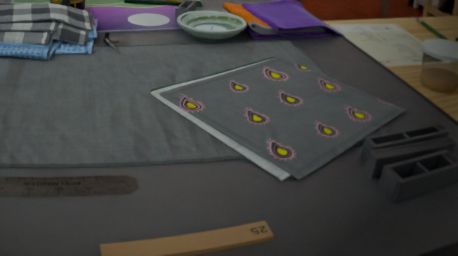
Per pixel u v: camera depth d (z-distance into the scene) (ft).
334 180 1.194
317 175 1.222
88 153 1.326
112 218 1.064
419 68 2.242
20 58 1.969
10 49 1.972
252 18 2.306
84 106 1.597
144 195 1.155
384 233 0.960
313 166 1.252
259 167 1.273
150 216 1.076
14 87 1.708
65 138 1.398
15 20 2.128
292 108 1.576
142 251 0.939
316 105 1.593
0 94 1.645
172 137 1.423
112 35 2.282
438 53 1.931
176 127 1.481
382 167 1.177
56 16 2.184
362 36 2.717
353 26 2.897
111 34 2.295
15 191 1.134
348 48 2.159
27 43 2.002
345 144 1.344
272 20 2.290
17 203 1.093
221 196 1.152
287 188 1.174
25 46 1.998
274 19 2.317
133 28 2.358
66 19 2.199
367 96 1.651
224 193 1.164
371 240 0.944
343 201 1.101
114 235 1.006
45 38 2.026
